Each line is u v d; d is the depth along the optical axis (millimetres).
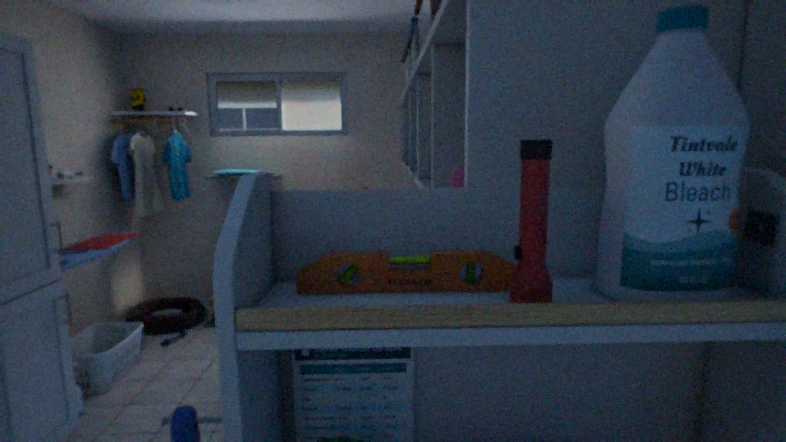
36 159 2264
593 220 540
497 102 554
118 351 3147
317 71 4222
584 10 541
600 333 405
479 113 556
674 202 425
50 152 3243
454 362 562
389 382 552
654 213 429
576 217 539
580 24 543
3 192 2070
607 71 552
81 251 2863
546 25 542
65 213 3388
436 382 566
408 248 540
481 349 561
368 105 4279
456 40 894
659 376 572
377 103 4278
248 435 431
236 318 395
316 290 493
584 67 551
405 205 532
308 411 555
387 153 4349
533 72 550
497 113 556
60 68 3355
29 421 2204
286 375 559
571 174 569
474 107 554
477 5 537
